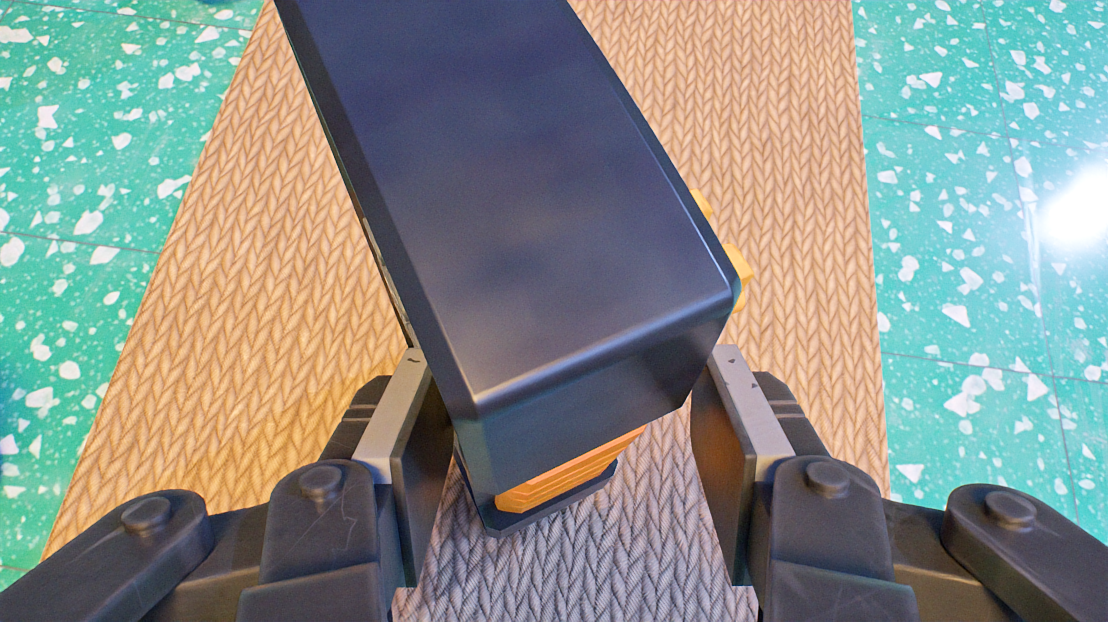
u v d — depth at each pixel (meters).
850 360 0.261
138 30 0.311
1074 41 0.345
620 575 0.225
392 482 0.091
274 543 0.073
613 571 0.225
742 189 0.290
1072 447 0.256
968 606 0.074
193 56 0.307
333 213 0.273
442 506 0.230
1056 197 0.304
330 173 0.281
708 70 0.316
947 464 0.251
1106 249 0.294
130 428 0.234
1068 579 0.066
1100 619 0.061
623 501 0.235
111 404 0.237
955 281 0.283
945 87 0.327
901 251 0.287
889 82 0.325
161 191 0.277
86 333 0.251
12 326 0.251
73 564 0.071
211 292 0.257
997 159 0.311
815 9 0.337
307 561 0.071
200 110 0.295
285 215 0.272
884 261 0.285
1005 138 0.316
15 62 0.300
